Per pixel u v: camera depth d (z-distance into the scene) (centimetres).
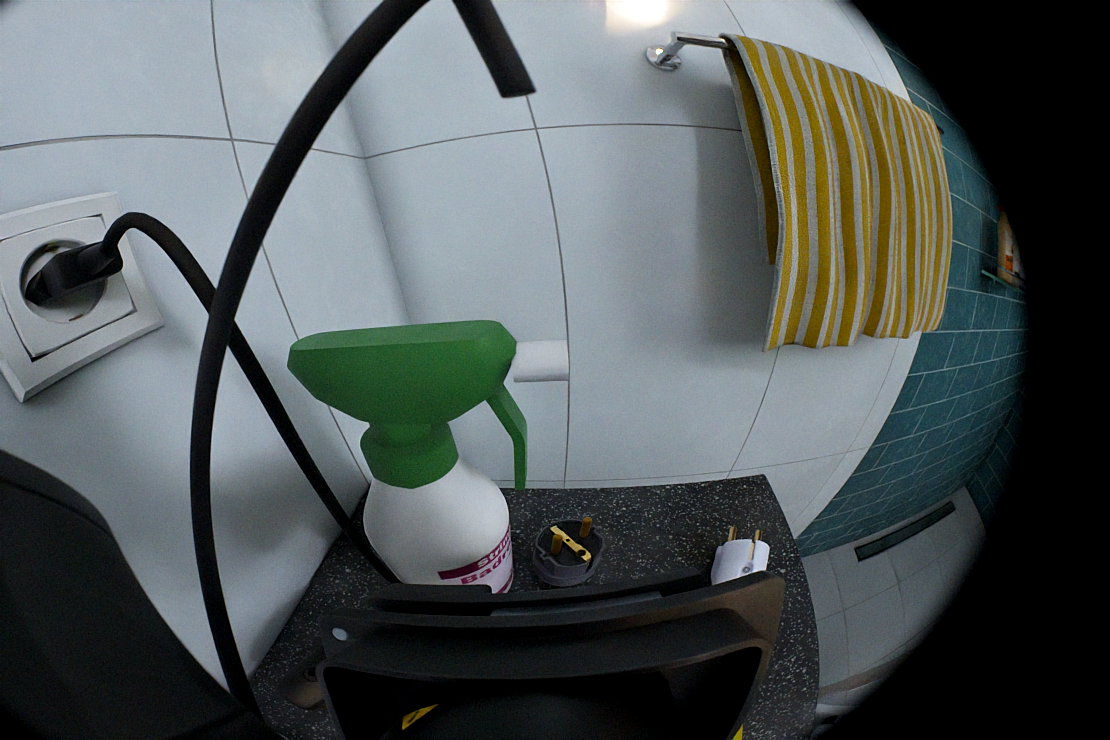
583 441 50.0
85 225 9.8
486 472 58.8
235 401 19.6
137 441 13.2
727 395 39.5
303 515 23.9
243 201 20.0
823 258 19.7
